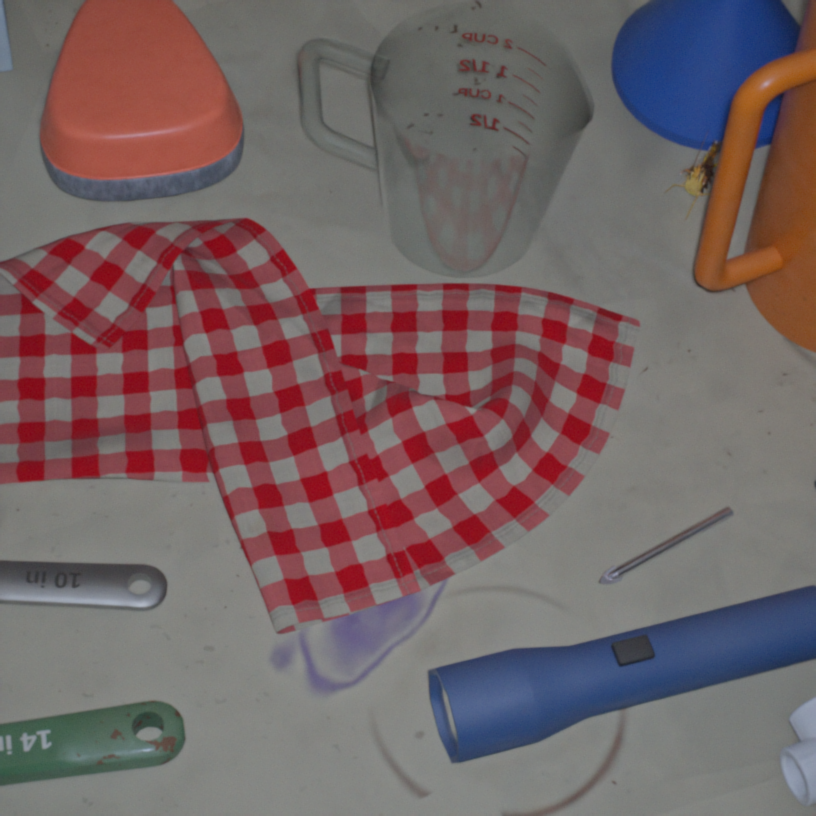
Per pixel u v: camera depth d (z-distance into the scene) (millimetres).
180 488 1029
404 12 1207
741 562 1018
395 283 1102
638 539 1023
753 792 953
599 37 1202
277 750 956
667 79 1148
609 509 1032
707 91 1140
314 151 1149
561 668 935
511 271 1109
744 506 1035
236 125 1108
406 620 994
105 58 1104
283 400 1052
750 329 1094
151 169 1093
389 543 1013
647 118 1160
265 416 1047
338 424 1038
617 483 1040
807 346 1083
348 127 1159
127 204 1124
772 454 1052
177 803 940
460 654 986
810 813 948
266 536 1003
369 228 1121
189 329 1062
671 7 1148
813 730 944
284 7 1206
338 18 1203
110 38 1111
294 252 1111
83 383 1058
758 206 1067
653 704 975
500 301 1096
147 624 988
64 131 1081
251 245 1101
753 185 1147
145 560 1007
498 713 923
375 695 973
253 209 1125
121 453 1027
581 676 938
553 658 941
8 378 1058
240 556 1010
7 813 935
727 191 965
